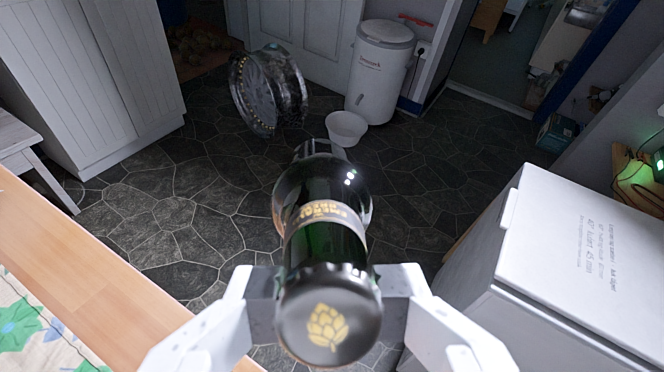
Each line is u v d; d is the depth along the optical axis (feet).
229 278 4.201
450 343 0.254
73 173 4.925
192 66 7.556
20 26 3.351
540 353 2.083
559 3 10.038
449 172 6.155
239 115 6.531
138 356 1.016
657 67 3.588
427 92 6.861
